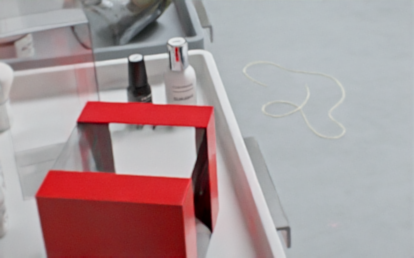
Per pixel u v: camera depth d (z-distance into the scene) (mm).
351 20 2819
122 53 929
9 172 786
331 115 2339
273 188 771
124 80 911
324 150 2201
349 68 2552
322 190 2060
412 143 2208
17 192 760
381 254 1860
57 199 581
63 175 601
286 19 2850
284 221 731
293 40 2721
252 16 2882
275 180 2103
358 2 2931
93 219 585
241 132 2291
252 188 705
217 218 715
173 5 1073
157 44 931
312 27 2791
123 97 889
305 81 2500
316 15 2863
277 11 2904
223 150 799
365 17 2832
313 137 2253
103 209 579
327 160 2163
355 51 2638
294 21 2834
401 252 1863
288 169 2139
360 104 2379
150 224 579
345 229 1936
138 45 931
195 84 855
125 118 660
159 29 1018
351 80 2492
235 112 2377
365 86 2459
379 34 2725
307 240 1911
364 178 2092
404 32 2728
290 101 2411
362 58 2599
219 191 746
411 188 2050
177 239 582
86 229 591
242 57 2643
